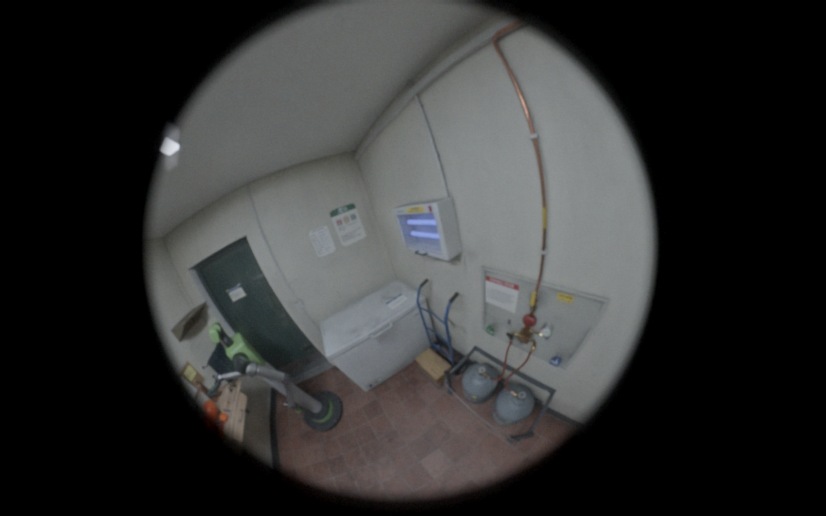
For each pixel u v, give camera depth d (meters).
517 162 0.443
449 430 0.747
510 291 0.670
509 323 0.729
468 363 1.347
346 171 1.542
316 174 1.384
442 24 0.209
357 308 1.578
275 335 1.420
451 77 0.434
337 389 1.363
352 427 0.896
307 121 0.688
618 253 0.208
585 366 0.313
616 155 0.135
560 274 0.435
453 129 0.590
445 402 1.025
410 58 0.409
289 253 1.355
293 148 0.928
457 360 1.440
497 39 0.193
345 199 1.589
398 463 0.524
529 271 0.565
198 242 0.778
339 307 1.702
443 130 0.635
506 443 0.449
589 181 0.248
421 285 1.259
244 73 0.171
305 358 1.639
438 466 0.448
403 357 1.469
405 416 0.975
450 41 0.300
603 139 0.151
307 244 1.444
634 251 0.150
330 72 0.386
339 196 1.550
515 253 0.604
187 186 0.410
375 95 0.672
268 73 0.237
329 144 1.154
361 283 1.816
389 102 0.789
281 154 0.916
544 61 0.149
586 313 0.329
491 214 0.642
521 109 0.323
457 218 0.830
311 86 0.425
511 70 0.253
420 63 0.451
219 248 0.932
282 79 0.304
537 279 0.538
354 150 1.541
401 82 0.595
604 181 0.202
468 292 0.988
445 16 0.168
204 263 0.888
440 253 0.868
